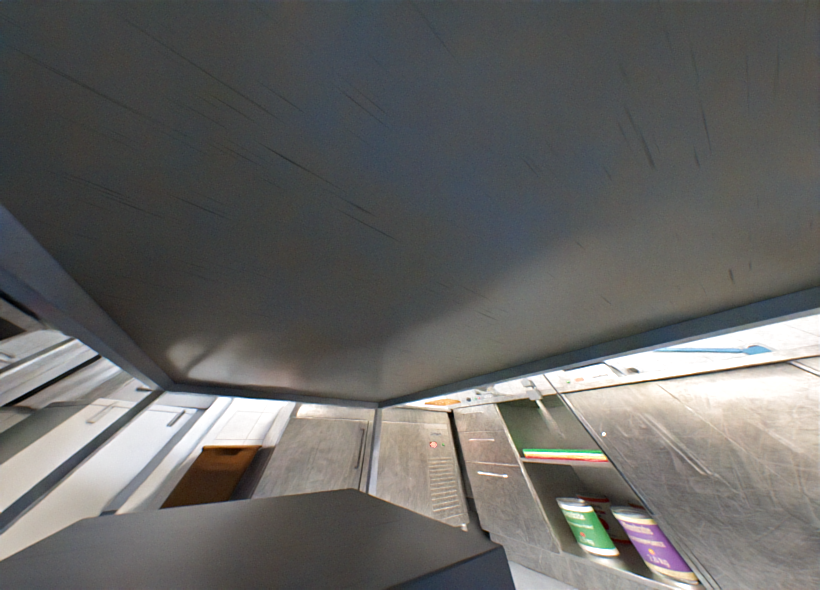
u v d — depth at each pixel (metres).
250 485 0.830
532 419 1.455
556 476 1.124
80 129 0.145
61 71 0.122
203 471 0.834
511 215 0.200
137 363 0.504
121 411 1.176
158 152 0.156
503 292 0.304
